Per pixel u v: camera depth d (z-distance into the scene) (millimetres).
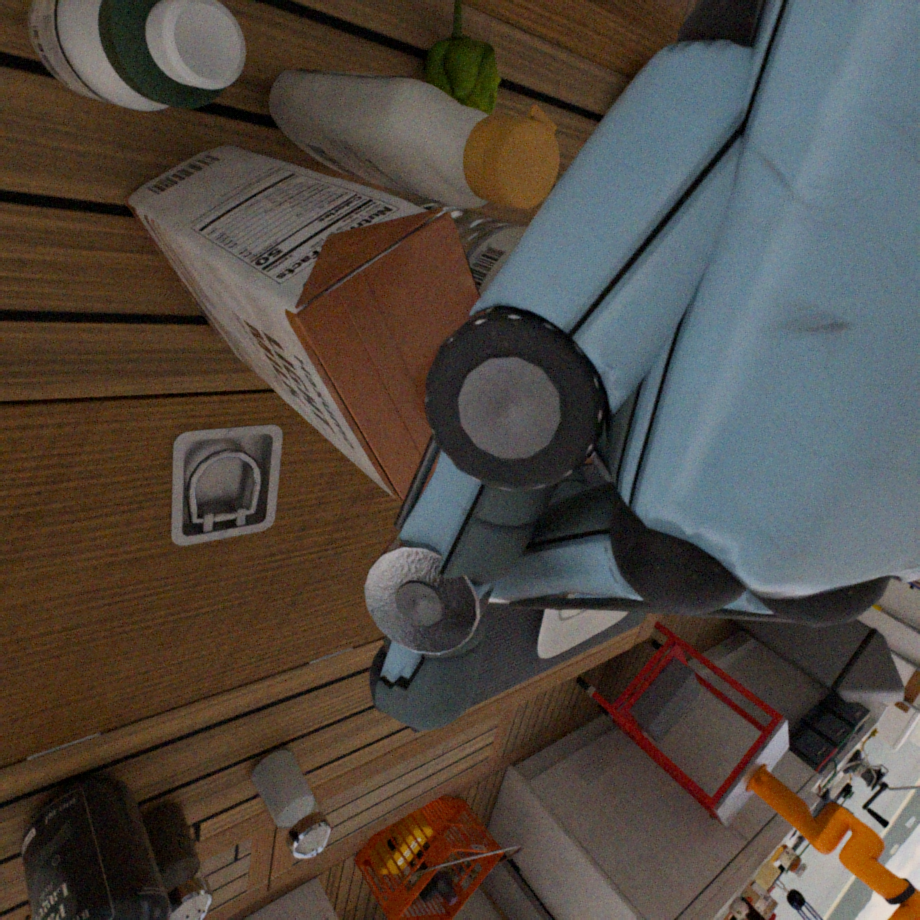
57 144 275
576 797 2540
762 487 65
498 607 649
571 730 2870
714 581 73
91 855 377
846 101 51
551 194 75
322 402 217
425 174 258
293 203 224
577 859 2345
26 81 261
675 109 62
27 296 292
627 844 2396
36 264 289
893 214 53
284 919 1933
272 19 305
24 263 286
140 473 361
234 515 412
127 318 322
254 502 418
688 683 2585
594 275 67
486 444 81
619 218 65
